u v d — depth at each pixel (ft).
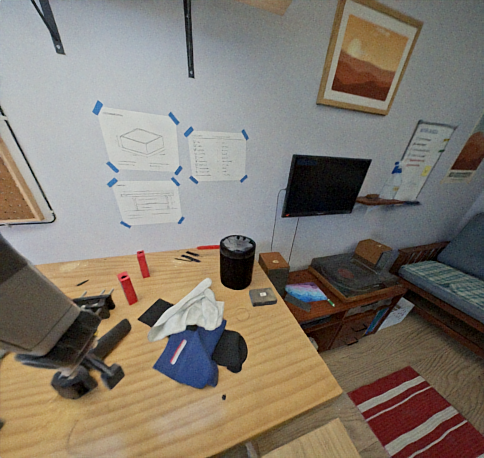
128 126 2.019
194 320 1.650
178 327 1.566
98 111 1.885
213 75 2.040
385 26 2.294
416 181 4.030
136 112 1.985
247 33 1.957
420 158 3.711
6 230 2.137
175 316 1.645
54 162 1.976
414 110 3.124
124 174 2.236
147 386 1.205
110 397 1.142
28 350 0.495
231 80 2.114
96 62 1.720
